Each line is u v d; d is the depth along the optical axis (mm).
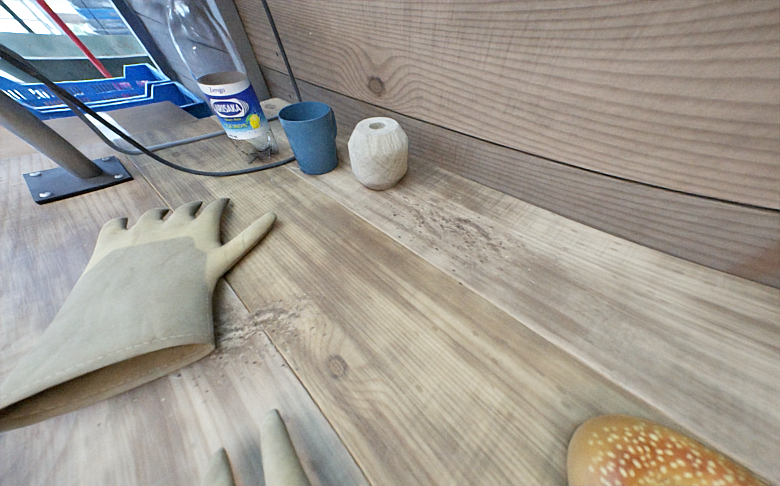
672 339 223
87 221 362
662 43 215
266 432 165
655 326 230
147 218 302
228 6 574
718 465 150
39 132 378
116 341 198
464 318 241
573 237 302
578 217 322
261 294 270
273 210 364
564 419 188
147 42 1189
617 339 223
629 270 269
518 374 207
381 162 335
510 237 307
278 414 176
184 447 189
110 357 190
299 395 205
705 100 217
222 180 422
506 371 209
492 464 173
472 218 333
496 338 227
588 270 271
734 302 244
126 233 286
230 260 284
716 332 227
